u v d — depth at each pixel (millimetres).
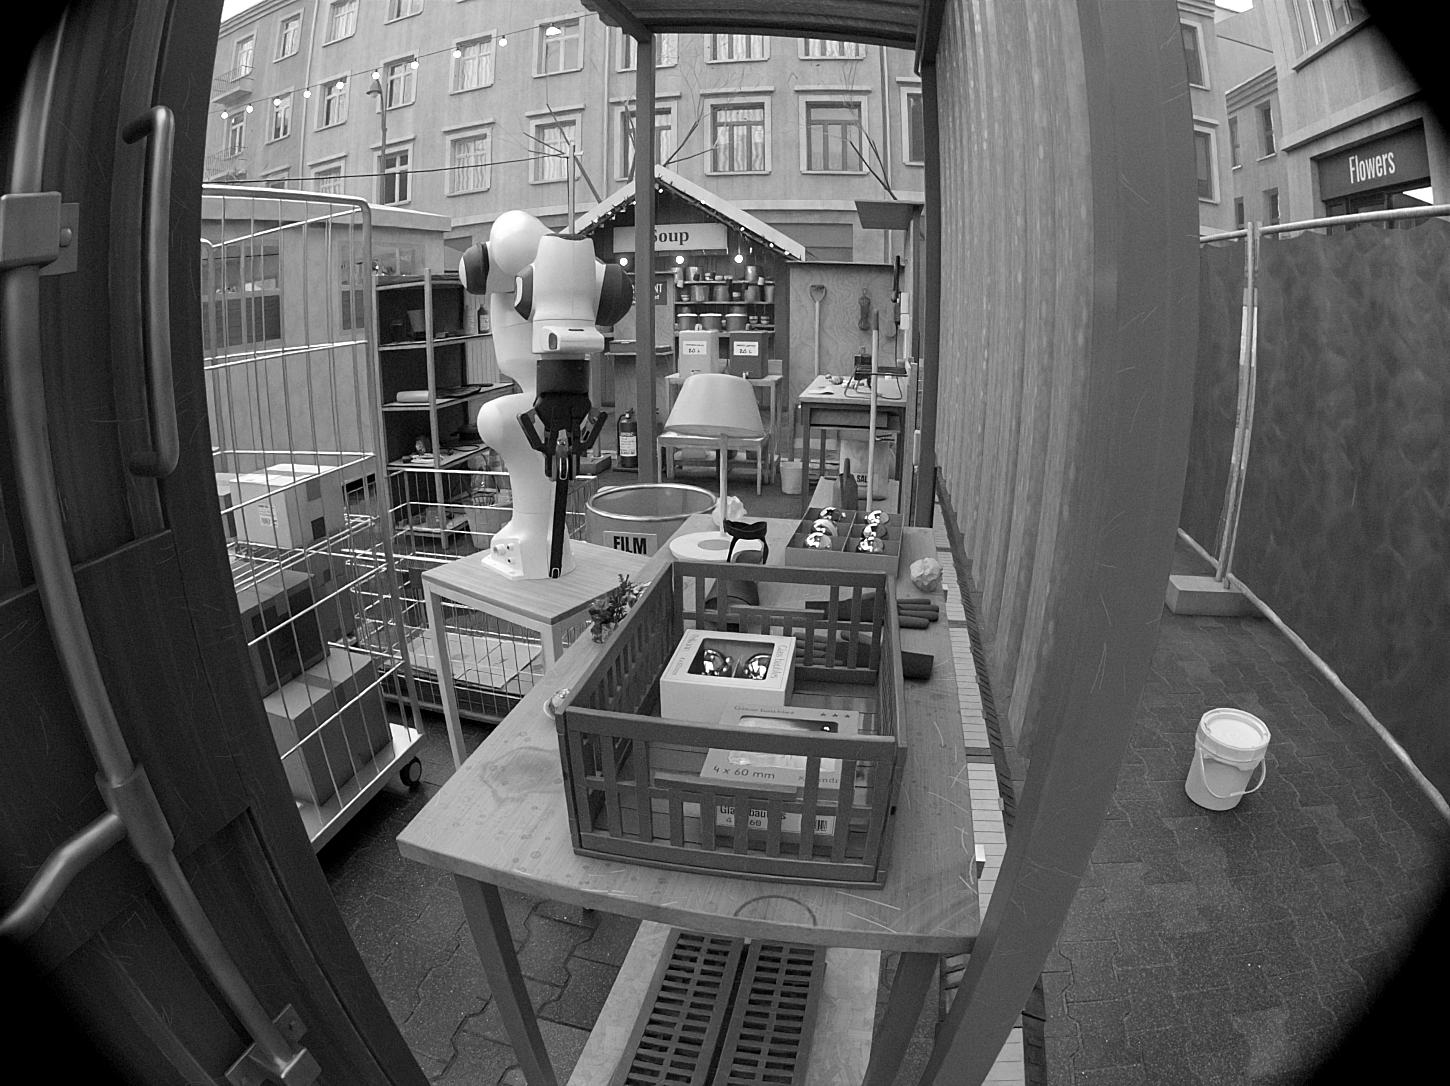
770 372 5821
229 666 455
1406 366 1558
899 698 643
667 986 1125
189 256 384
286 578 1815
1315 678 2397
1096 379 363
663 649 973
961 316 1464
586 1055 1018
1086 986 1248
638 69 2024
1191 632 2967
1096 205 341
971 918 569
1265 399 2673
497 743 859
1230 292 2991
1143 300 316
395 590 1916
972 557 1231
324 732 1691
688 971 1185
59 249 274
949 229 1758
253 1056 396
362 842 1759
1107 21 275
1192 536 3568
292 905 500
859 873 614
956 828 697
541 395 1013
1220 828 1671
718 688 848
